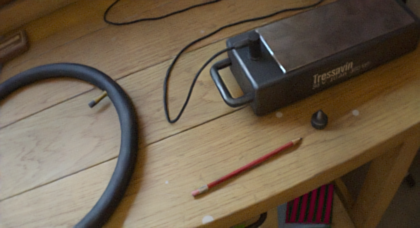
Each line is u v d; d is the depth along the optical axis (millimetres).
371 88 623
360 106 606
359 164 584
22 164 631
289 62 584
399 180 876
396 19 611
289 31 624
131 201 565
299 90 604
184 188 567
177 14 802
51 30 843
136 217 548
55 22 858
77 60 765
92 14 850
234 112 635
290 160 569
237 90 662
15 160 638
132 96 687
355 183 1450
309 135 589
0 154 651
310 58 583
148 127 642
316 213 1145
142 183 581
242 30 746
